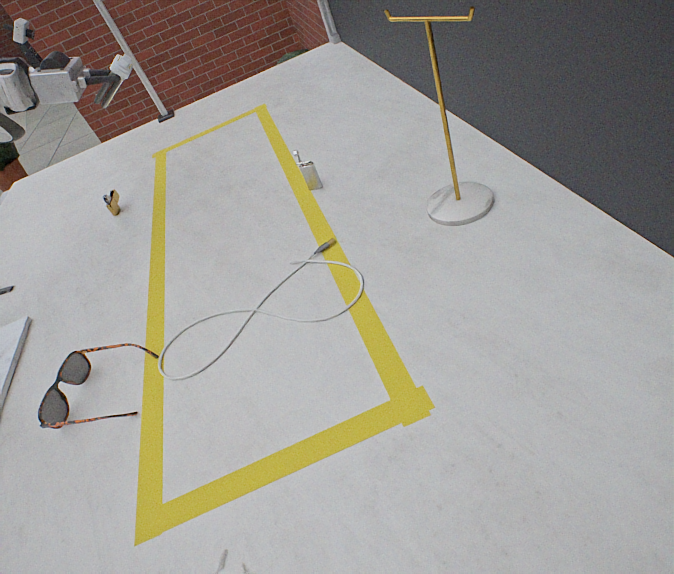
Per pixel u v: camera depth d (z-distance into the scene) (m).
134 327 0.836
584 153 0.663
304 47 4.347
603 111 0.590
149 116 4.577
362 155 1.027
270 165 1.136
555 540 0.413
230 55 4.436
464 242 0.725
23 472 0.670
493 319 0.604
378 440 0.534
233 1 4.179
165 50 4.273
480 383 0.545
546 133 0.729
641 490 0.420
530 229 0.700
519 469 0.464
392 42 1.196
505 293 0.628
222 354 0.715
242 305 0.785
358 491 0.499
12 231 1.360
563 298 0.593
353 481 0.509
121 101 4.433
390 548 0.450
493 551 0.422
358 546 0.460
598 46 0.551
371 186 0.925
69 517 0.591
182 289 0.875
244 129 1.362
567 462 0.455
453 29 0.864
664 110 0.503
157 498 0.570
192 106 1.686
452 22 0.856
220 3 4.163
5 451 0.713
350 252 0.796
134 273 0.972
